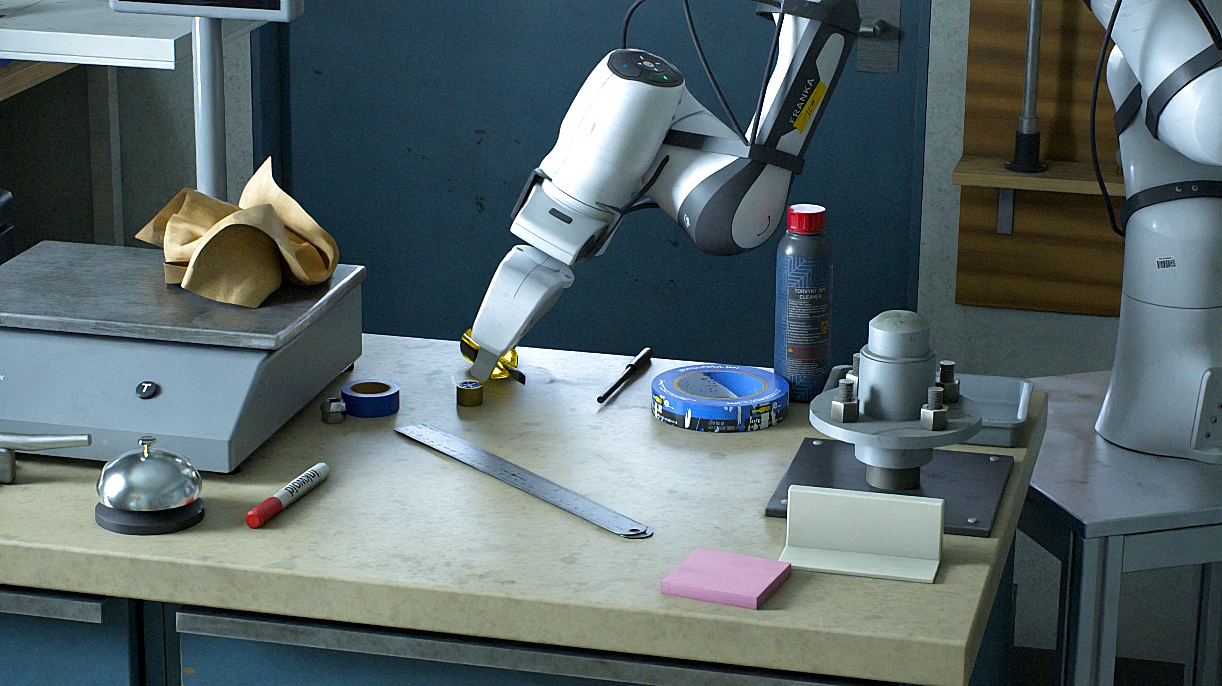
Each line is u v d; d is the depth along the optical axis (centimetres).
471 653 209.8
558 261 256.8
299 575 211.0
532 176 248.8
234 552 214.5
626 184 248.8
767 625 202.9
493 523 221.1
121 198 422.6
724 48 405.8
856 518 214.3
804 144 249.5
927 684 201.3
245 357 233.7
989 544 218.1
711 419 242.5
